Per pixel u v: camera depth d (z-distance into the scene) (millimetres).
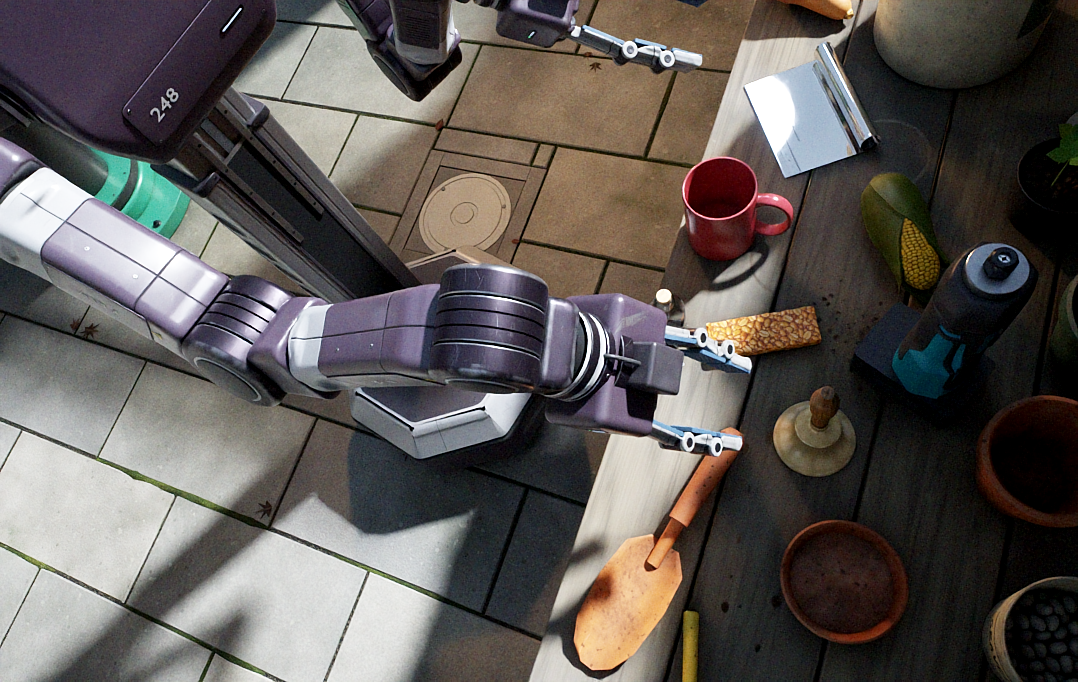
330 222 1316
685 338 598
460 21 2316
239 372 640
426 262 1725
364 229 1400
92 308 2285
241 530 1898
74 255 639
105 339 2229
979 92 899
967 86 897
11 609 1987
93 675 1861
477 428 1591
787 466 806
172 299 659
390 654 1697
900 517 762
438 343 463
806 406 807
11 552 2054
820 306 857
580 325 502
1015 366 784
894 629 729
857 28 971
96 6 661
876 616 732
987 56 851
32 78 644
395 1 725
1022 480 741
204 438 2021
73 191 656
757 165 939
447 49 867
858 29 970
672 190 1929
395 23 788
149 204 2310
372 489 1847
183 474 1998
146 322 654
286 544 1854
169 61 739
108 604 1919
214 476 1972
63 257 636
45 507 2074
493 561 1711
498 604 1676
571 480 1732
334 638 1742
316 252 1321
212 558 1891
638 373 514
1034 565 719
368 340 525
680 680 760
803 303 864
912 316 784
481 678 1630
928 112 907
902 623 729
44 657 1912
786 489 798
